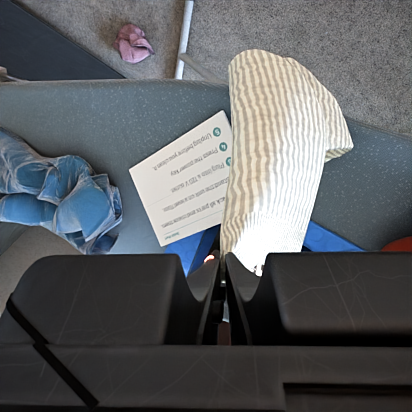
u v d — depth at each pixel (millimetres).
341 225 338
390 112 957
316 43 906
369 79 922
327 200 325
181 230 347
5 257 1012
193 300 54
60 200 359
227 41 970
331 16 859
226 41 970
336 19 860
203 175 320
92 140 365
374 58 888
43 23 1057
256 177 164
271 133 186
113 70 1085
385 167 288
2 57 900
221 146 304
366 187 304
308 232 351
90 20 1050
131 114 331
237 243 142
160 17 983
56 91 340
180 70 1039
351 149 287
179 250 430
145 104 319
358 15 841
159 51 1046
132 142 351
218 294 123
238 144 186
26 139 394
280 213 170
